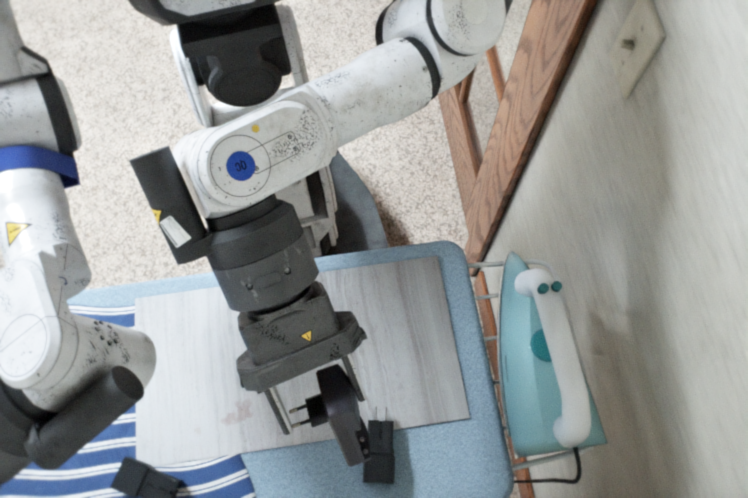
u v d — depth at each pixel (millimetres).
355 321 593
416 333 853
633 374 866
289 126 509
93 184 1933
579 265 1009
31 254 522
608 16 793
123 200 1912
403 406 818
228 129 489
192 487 784
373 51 584
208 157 483
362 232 1683
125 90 2060
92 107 2036
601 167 875
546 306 745
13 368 483
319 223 1285
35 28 2156
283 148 509
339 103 554
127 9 2184
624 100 782
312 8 2179
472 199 1725
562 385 713
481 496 780
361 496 780
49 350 477
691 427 731
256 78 883
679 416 756
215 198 494
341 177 1744
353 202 1716
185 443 803
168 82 2070
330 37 2133
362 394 616
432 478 788
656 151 723
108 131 2002
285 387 828
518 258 863
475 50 577
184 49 794
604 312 936
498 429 810
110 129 2005
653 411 822
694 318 692
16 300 503
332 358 582
